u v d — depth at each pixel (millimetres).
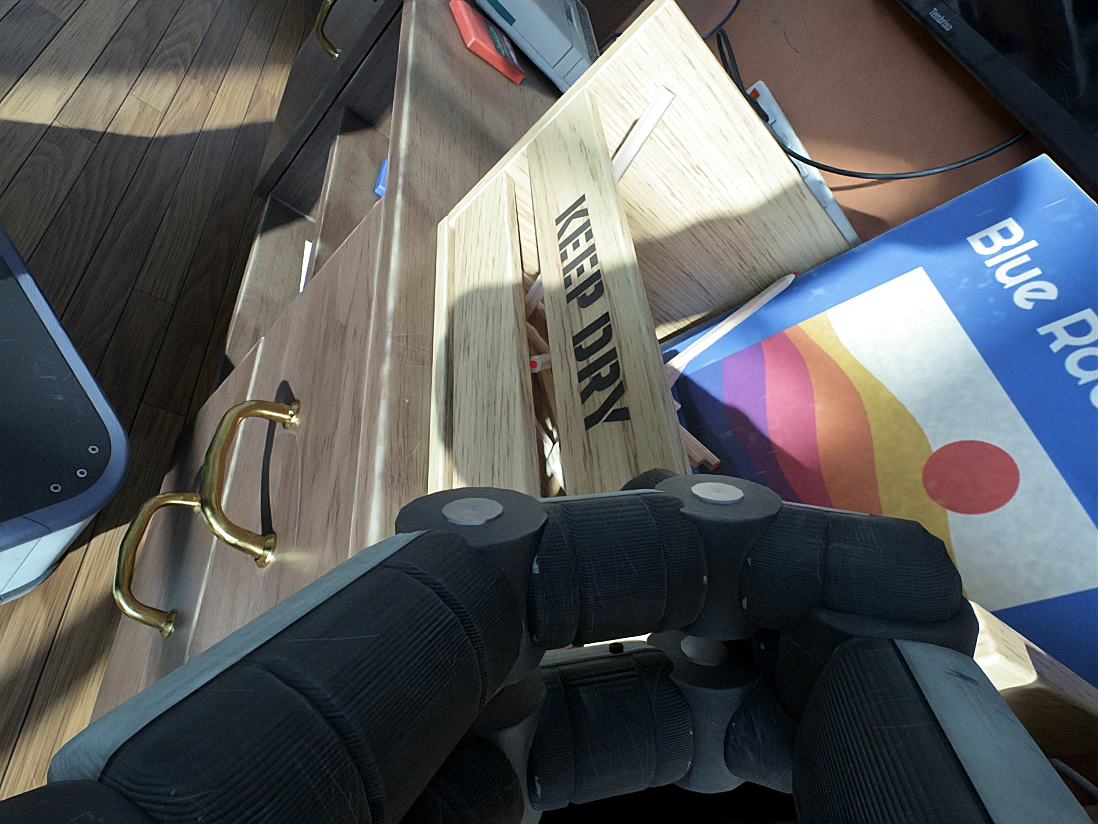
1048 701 169
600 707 99
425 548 79
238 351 760
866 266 447
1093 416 327
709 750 104
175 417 839
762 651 105
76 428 502
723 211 430
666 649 112
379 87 819
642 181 406
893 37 739
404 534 86
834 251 467
